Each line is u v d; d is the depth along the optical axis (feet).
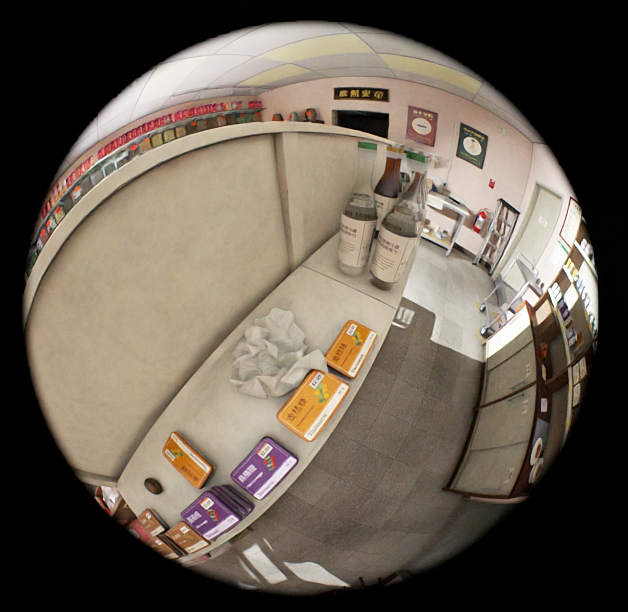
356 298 1.203
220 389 0.845
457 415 3.346
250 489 0.485
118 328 0.444
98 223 0.231
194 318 0.832
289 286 1.281
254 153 0.628
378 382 4.259
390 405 3.860
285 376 0.771
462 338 4.808
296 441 0.697
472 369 4.092
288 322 1.074
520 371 2.070
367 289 1.251
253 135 0.537
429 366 4.379
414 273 6.723
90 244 0.231
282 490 0.536
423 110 3.532
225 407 0.787
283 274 1.392
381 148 1.742
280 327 1.051
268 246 1.094
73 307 0.214
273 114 7.429
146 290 0.531
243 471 0.541
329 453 3.250
